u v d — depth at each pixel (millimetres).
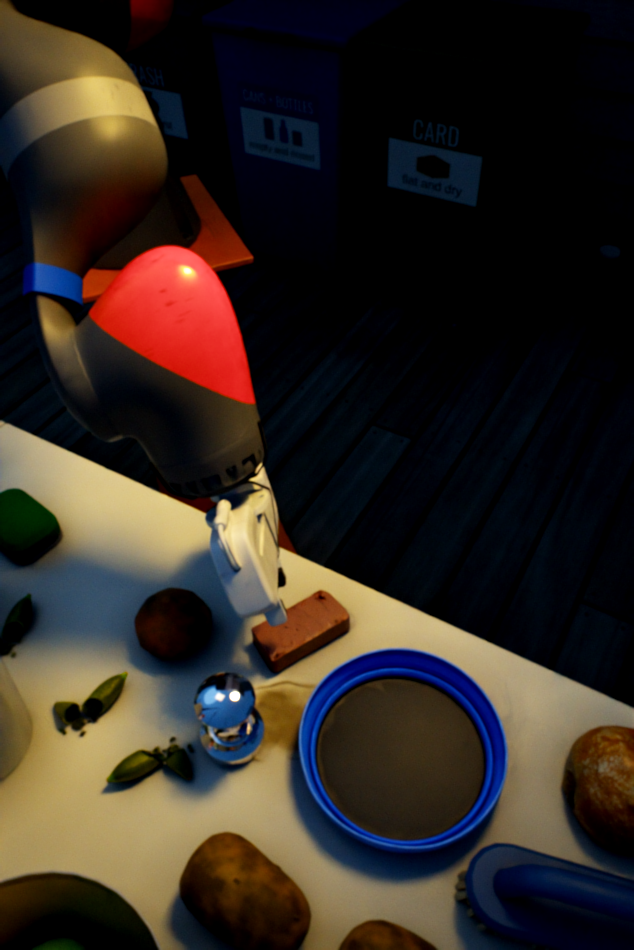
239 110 2488
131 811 649
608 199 2709
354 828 623
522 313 2646
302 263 2813
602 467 2129
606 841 601
